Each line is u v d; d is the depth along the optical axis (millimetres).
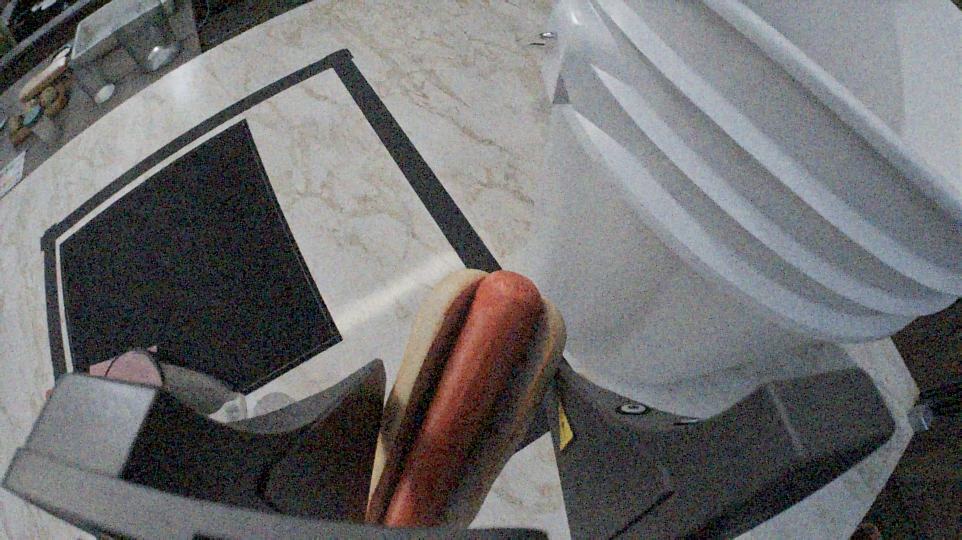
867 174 86
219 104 537
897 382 409
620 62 145
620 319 275
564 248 289
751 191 125
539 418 394
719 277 156
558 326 122
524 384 130
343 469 97
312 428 79
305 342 412
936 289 94
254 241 452
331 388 106
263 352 405
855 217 98
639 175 166
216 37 1856
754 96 101
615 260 231
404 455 150
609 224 215
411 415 137
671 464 60
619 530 76
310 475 75
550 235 311
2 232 443
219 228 457
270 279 436
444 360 138
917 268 95
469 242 462
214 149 503
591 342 348
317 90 546
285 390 393
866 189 90
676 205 160
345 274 443
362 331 420
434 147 510
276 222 463
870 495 352
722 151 124
